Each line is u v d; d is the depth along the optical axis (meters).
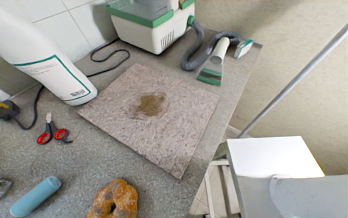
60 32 0.412
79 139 0.311
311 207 0.269
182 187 0.258
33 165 0.278
